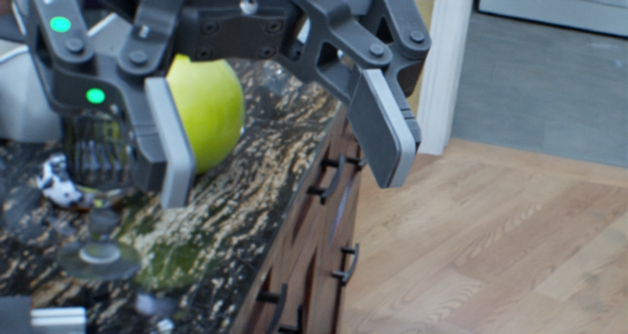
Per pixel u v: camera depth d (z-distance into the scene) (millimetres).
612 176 3940
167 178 367
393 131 400
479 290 3087
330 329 2299
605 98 4687
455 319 2931
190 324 1002
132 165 374
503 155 3948
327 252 1924
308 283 1790
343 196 2106
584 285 3210
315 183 1680
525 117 4334
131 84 381
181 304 1029
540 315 3021
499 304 3037
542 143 4125
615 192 3835
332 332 2347
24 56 1224
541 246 3384
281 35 428
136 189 1214
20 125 1262
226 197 1232
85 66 377
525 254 3321
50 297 1004
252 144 1367
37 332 936
